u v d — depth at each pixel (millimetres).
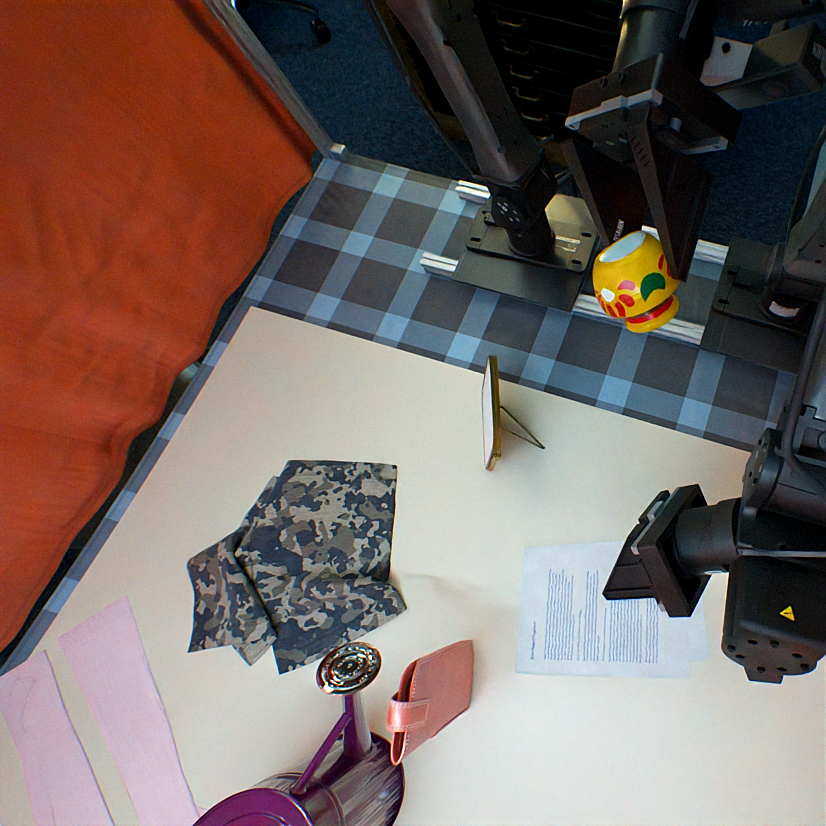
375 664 453
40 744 582
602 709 577
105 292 593
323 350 715
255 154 719
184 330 687
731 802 548
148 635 612
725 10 286
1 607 599
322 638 602
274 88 700
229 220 703
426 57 459
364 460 667
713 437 666
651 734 568
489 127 511
